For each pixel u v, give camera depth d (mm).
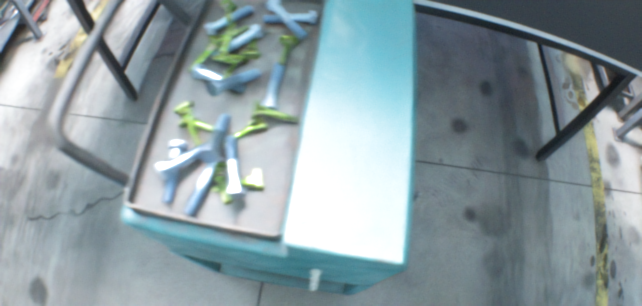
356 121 475
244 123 556
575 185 1396
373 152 466
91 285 1160
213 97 573
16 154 1367
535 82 1621
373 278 586
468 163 1425
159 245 1249
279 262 547
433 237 1299
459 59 1646
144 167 519
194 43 620
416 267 1252
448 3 785
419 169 1408
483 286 1221
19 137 1406
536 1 702
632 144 1505
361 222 427
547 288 1209
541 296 1196
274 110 551
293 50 616
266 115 540
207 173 501
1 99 1501
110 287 1166
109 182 1339
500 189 1382
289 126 556
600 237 1293
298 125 529
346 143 459
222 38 607
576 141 1492
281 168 528
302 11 657
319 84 478
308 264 518
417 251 1277
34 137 1409
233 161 500
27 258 1168
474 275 1239
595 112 1035
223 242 488
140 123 1460
